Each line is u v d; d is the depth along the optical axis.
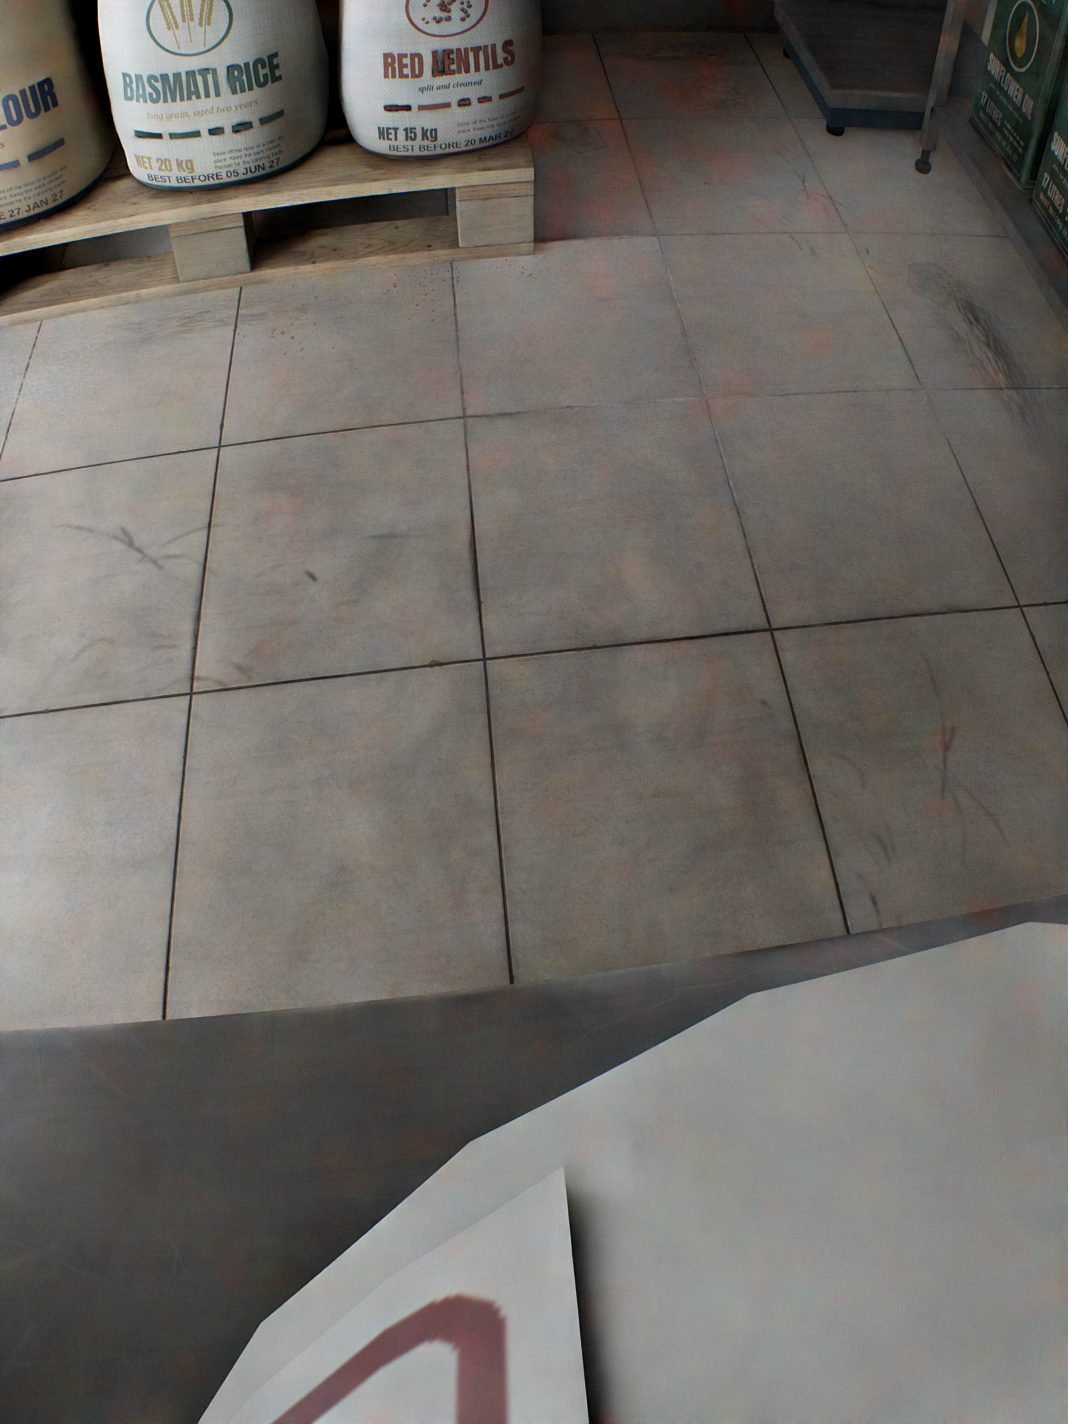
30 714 1.275
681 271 1.766
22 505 1.477
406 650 1.325
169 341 1.676
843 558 1.410
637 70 2.195
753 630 1.342
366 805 1.207
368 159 1.696
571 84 2.152
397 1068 0.129
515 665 1.312
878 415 1.572
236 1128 0.125
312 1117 0.126
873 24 2.160
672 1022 0.132
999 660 1.319
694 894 1.147
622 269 1.766
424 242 1.773
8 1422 0.105
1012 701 1.284
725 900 1.143
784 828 1.189
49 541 1.436
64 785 1.219
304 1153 0.123
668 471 1.497
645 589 1.378
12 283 1.758
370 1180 0.122
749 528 1.438
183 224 1.653
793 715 1.272
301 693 1.290
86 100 1.578
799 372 1.623
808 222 1.865
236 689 1.294
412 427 1.547
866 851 1.173
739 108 2.106
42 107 1.509
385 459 1.511
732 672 1.307
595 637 1.335
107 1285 0.114
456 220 1.811
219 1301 0.114
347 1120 0.126
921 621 1.353
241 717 1.272
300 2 1.529
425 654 1.322
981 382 1.626
